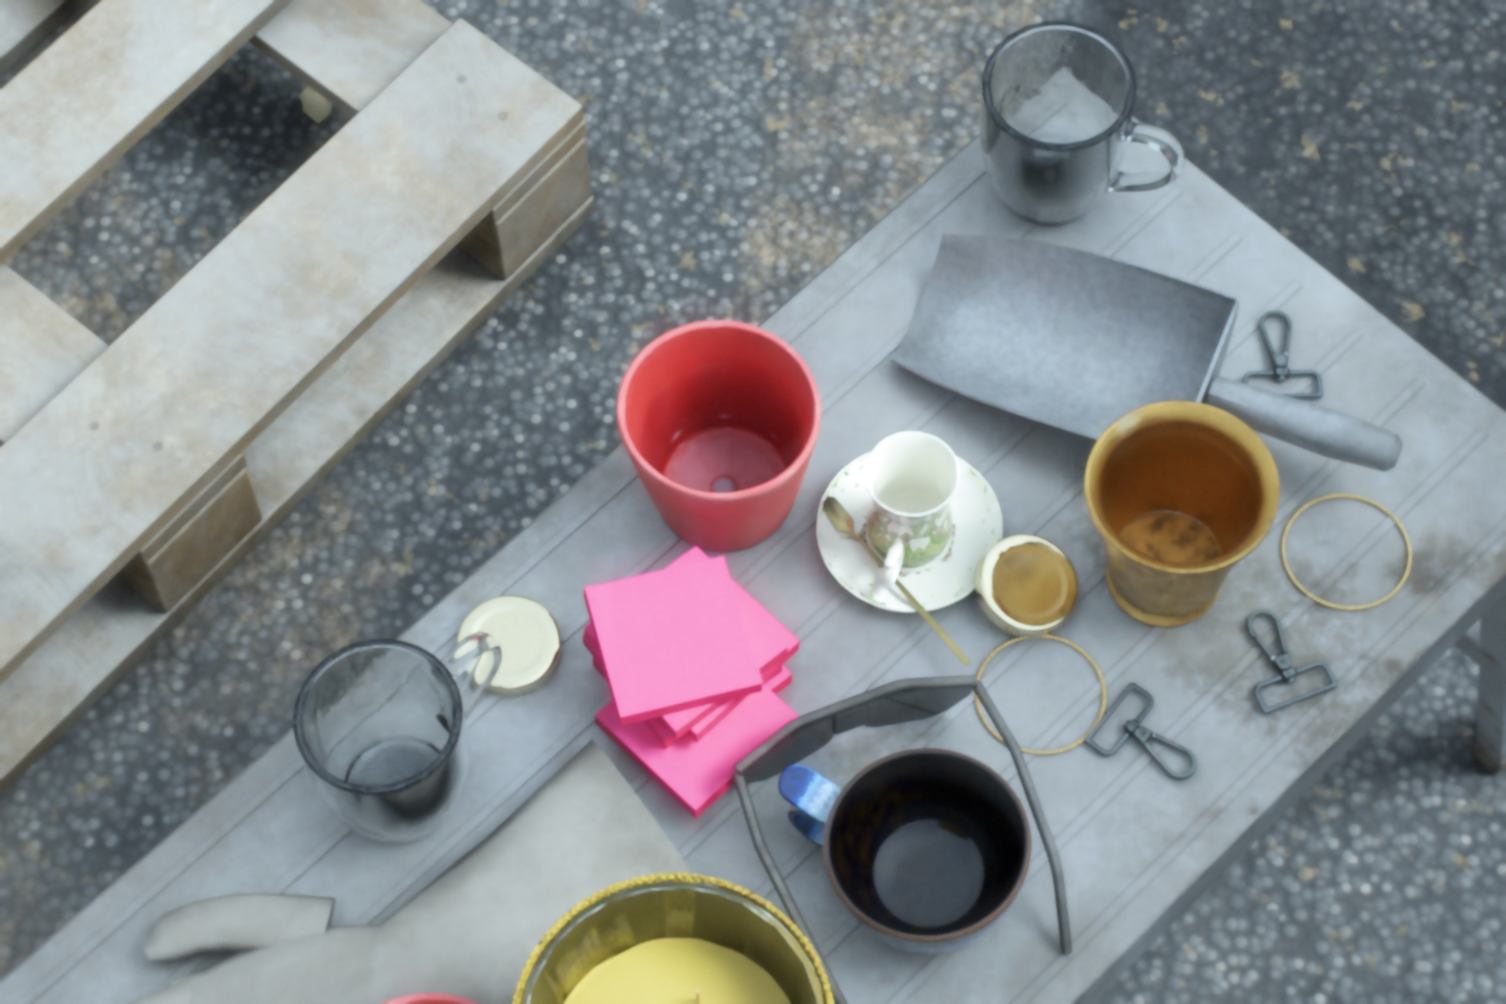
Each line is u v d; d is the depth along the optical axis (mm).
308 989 1723
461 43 2449
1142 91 2592
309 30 2481
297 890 1774
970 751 1802
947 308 1923
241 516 2377
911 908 1753
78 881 2313
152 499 2283
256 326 2344
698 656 1767
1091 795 1790
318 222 2382
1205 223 1951
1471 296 2503
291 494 2423
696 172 2566
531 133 2413
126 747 2358
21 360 2358
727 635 1773
